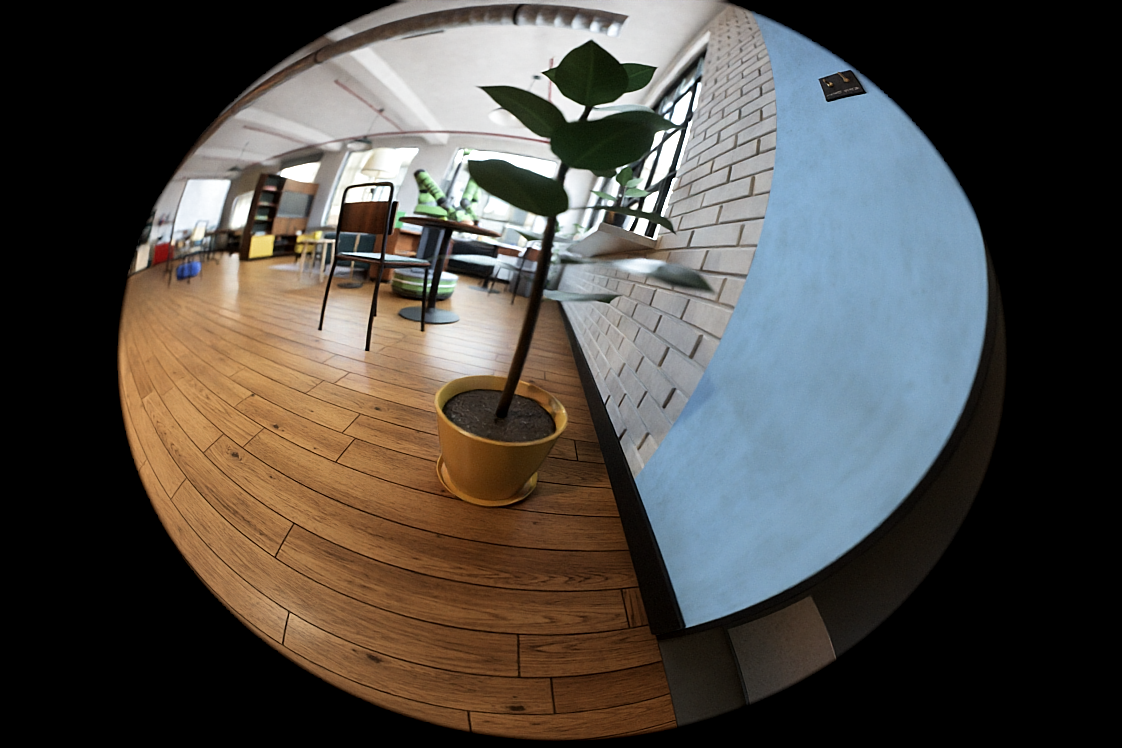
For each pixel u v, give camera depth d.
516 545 0.442
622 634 0.247
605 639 0.235
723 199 0.502
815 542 0.147
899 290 0.127
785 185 0.298
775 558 0.183
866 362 0.176
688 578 0.292
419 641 0.156
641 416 0.715
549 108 0.246
